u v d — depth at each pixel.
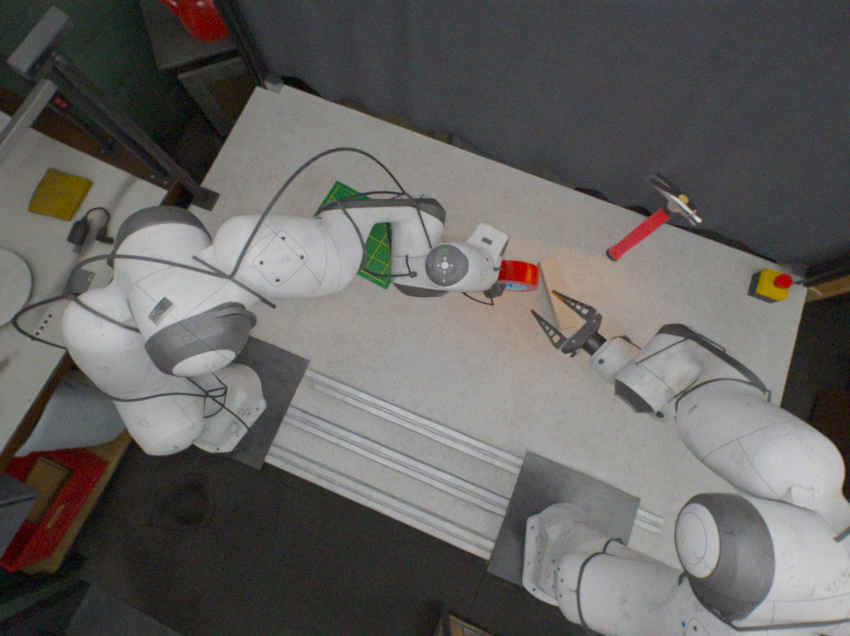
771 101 0.774
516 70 0.924
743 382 0.551
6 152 0.891
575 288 1.158
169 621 1.745
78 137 1.346
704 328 1.135
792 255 1.128
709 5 0.672
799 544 0.370
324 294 0.569
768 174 0.923
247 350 1.077
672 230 1.192
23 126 0.900
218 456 1.876
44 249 1.268
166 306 0.448
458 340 1.129
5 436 1.159
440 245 0.664
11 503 1.326
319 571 1.782
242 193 1.216
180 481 1.855
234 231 0.466
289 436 1.079
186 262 0.472
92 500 1.689
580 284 1.160
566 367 1.114
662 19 0.712
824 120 0.762
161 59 1.475
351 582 1.774
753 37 0.681
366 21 0.957
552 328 0.933
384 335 1.132
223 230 0.475
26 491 1.364
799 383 1.940
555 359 1.119
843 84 0.689
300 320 1.140
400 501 1.012
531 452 1.071
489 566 0.975
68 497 1.588
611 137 1.000
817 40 0.661
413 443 1.075
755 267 1.170
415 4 0.864
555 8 0.765
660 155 0.975
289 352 1.076
